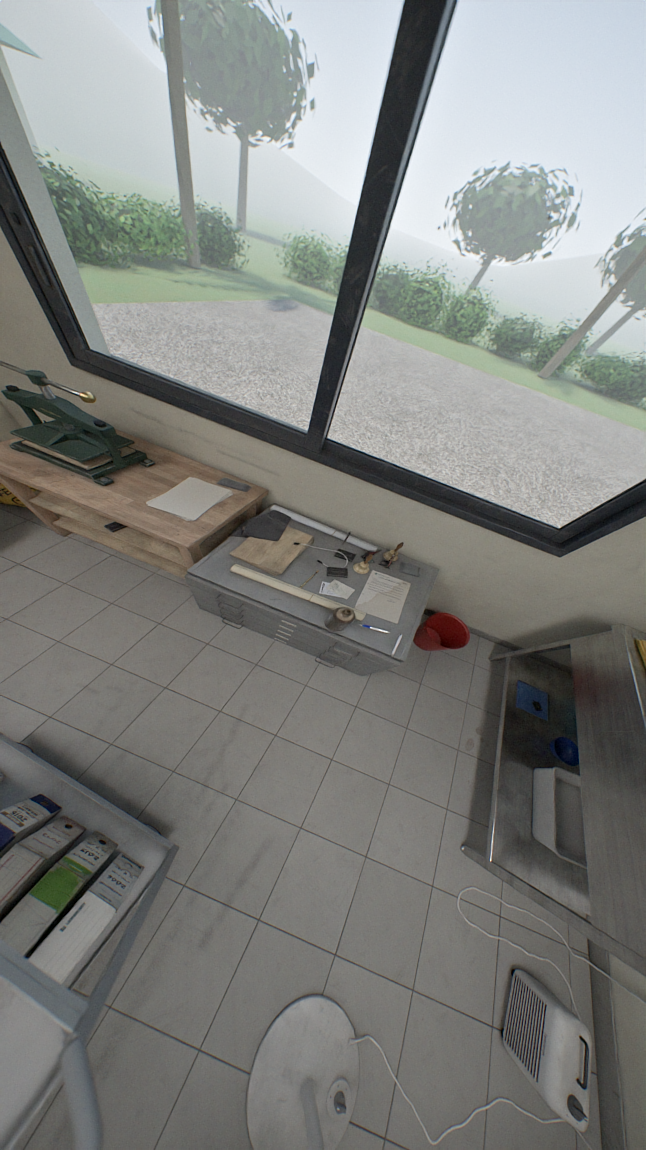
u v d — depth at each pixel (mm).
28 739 1206
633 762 947
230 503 1427
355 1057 907
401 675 1760
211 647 1609
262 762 1336
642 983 1038
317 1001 956
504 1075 957
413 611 1377
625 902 778
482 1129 888
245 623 1558
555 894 1136
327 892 1125
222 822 1183
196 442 1474
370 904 1131
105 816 1013
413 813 1344
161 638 1579
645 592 1253
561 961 1152
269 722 1444
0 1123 391
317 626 1230
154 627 1608
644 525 1017
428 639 1734
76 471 1276
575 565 1266
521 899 1241
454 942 1118
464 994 1044
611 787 956
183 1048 861
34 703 1284
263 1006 936
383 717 1582
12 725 1222
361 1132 842
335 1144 815
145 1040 855
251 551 1342
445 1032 984
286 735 1425
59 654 1423
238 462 1485
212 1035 884
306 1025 919
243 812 1215
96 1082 801
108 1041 842
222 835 1158
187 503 1353
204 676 1508
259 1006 934
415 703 1671
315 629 1226
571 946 1185
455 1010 1018
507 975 1096
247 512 1685
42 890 749
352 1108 854
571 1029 920
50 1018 445
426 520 1358
